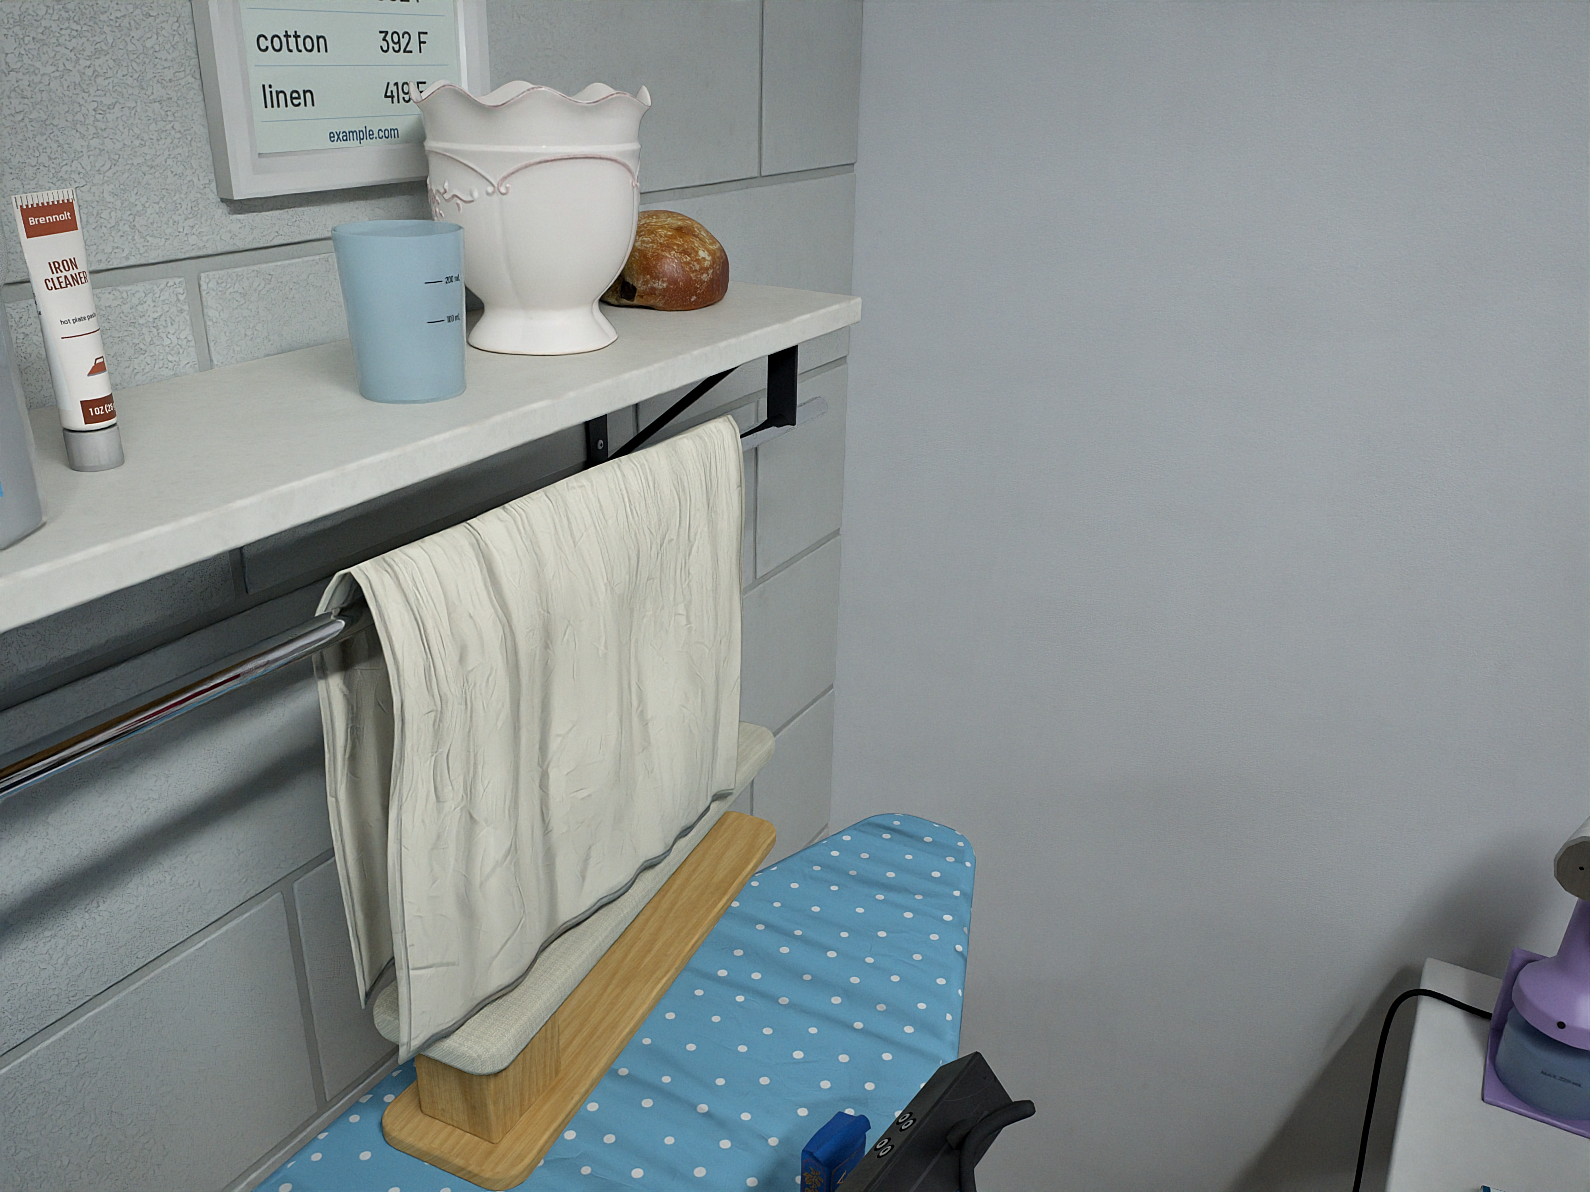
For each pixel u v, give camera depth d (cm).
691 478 84.0
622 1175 78.9
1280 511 126.3
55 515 50.8
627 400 74.8
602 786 80.1
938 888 106.5
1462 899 130.3
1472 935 131.0
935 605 149.1
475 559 67.6
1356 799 132.2
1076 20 120.4
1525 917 127.8
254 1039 87.2
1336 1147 147.0
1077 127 123.6
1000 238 130.9
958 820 157.7
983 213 130.9
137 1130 80.2
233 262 73.4
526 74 90.2
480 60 83.7
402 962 67.8
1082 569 138.6
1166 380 127.5
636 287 90.5
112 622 71.2
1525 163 107.0
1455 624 121.8
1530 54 104.3
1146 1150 160.5
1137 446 131.1
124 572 48.9
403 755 64.1
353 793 70.0
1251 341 122.3
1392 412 118.3
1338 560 125.1
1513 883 127.3
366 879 72.2
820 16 122.9
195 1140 84.5
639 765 85.1
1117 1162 163.4
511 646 69.1
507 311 78.1
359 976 73.0
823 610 152.1
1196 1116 155.1
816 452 141.8
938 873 108.5
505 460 97.0
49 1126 74.6
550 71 92.2
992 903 159.4
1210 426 126.9
